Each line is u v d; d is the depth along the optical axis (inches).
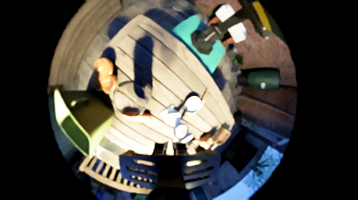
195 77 12.37
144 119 10.38
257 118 38.69
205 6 26.94
